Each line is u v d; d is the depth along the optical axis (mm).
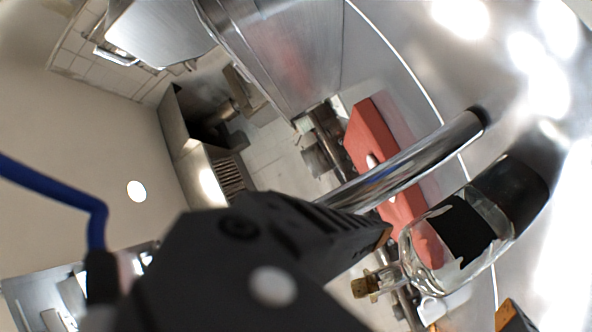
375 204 162
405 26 177
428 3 122
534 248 95
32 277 172
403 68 238
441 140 147
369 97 428
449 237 111
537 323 65
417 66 205
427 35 154
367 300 2630
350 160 1926
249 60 301
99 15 839
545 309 60
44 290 200
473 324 262
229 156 3030
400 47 214
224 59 2219
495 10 63
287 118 624
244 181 2951
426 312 470
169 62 299
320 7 253
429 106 227
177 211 1944
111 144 1441
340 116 870
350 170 1922
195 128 3062
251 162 3107
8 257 284
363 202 160
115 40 191
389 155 411
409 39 186
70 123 1033
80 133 1121
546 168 74
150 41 235
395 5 166
